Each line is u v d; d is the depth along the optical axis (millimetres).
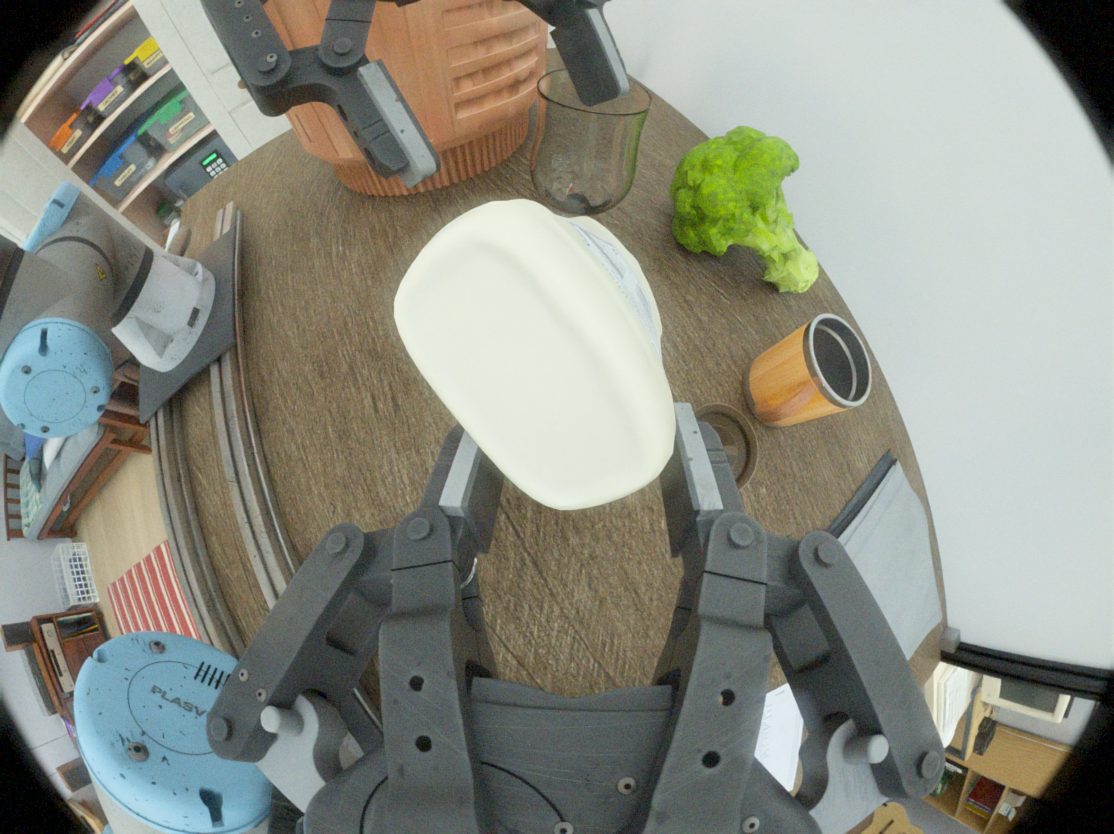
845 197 248
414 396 267
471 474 75
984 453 185
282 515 239
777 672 232
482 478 79
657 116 371
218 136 580
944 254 170
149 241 558
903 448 287
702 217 240
